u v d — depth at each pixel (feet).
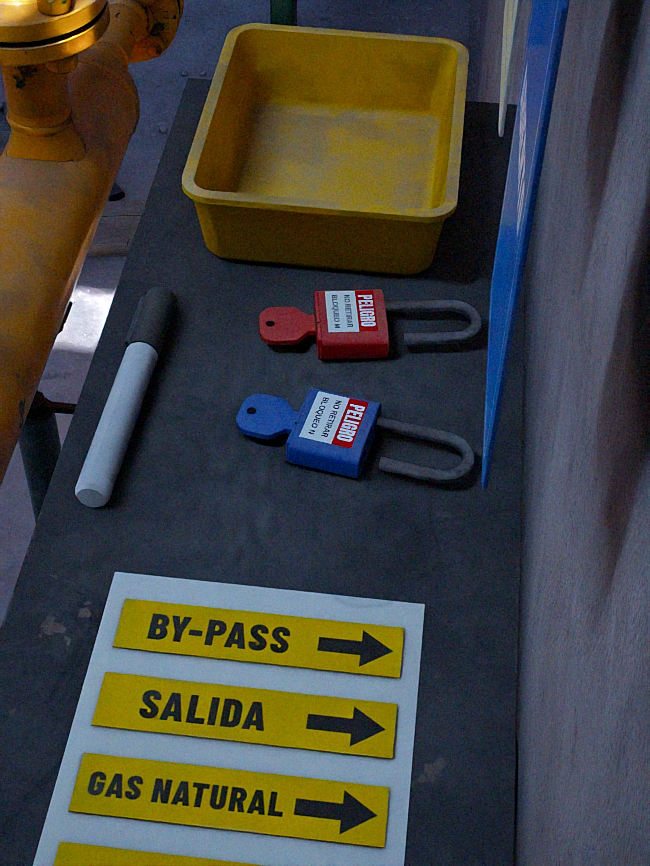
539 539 1.698
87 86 4.629
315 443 1.980
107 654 1.778
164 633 1.797
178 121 2.631
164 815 1.617
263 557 1.898
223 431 2.063
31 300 3.942
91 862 1.574
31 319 3.915
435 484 1.999
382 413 2.097
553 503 1.577
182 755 1.678
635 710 0.930
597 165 1.467
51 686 1.746
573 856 1.151
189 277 2.310
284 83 2.626
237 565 1.887
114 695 1.730
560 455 1.552
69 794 1.639
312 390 2.057
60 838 1.599
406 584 1.871
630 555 1.012
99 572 1.874
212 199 2.198
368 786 1.649
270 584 1.866
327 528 1.937
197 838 1.603
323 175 2.503
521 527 1.975
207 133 2.323
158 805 1.626
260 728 1.701
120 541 1.912
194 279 2.307
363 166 2.525
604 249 1.338
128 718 1.707
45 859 1.581
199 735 1.692
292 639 1.794
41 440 4.590
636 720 0.923
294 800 1.634
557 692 1.368
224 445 2.044
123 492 1.975
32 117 4.220
